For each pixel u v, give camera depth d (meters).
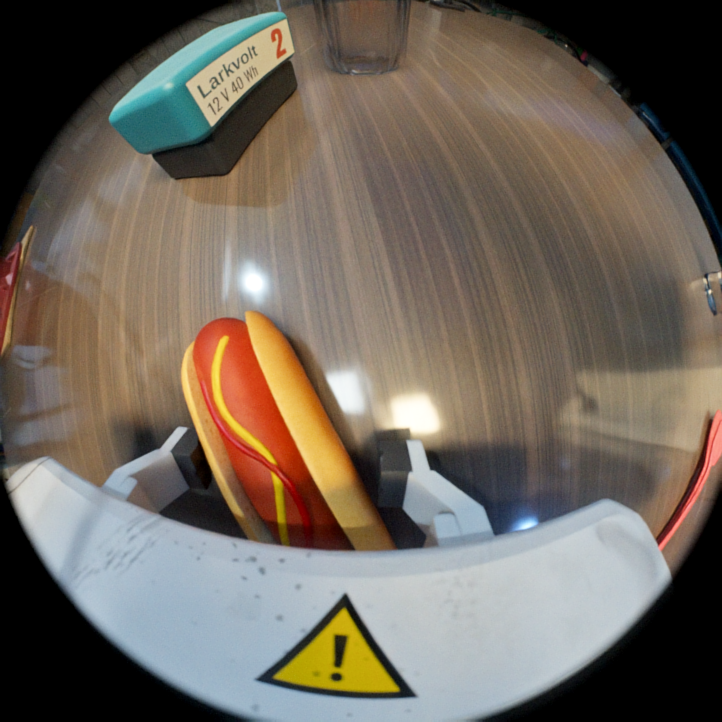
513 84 0.117
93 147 0.134
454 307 0.103
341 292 0.105
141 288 0.109
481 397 0.100
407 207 0.107
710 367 0.093
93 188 0.122
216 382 0.071
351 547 0.076
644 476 0.092
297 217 0.108
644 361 0.098
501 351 0.102
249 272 0.107
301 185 0.109
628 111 0.123
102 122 0.143
